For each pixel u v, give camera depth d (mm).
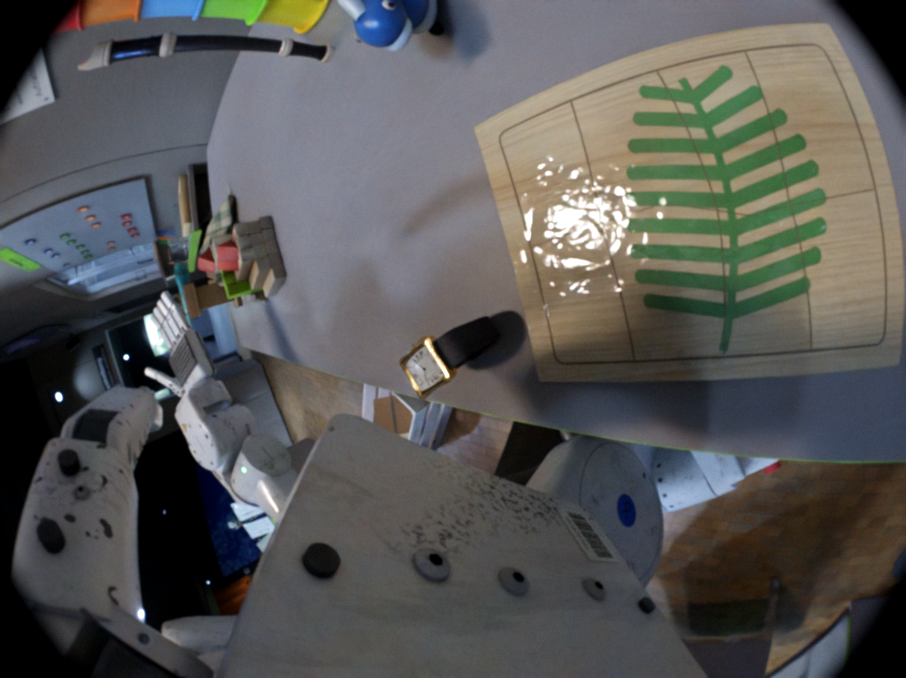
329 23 201
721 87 68
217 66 403
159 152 595
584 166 121
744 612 638
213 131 612
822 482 448
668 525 866
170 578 4223
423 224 211
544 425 197
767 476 593
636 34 85
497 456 1343
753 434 109
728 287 97
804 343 77
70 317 1726
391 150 207
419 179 200
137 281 2124
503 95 141
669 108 87
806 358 77
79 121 236
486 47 133
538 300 160
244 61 369
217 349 9439
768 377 99
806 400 86
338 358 367
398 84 181
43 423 1990
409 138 193
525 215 149
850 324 59
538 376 175
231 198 528
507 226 157
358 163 236
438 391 258
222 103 509
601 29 94
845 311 60
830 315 66
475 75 145
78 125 243
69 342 2420
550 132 124
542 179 136
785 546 535
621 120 102
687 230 102
